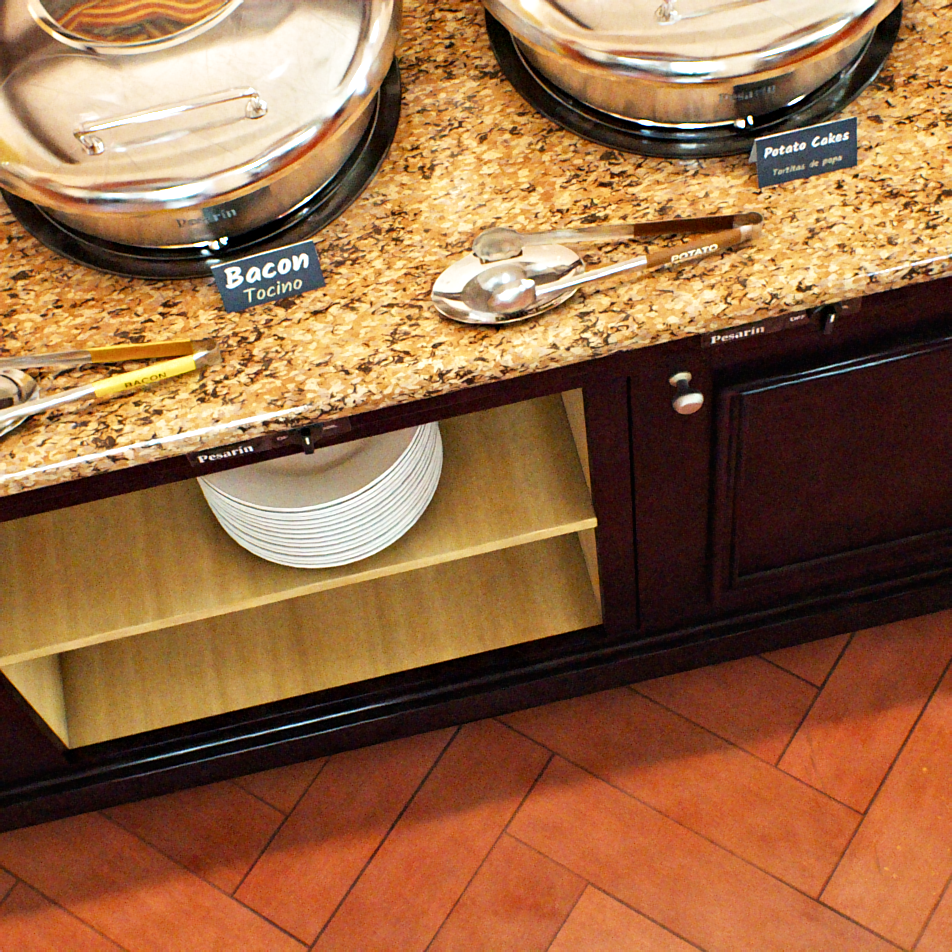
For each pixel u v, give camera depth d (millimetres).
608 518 1956
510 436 2012
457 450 2010
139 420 1510
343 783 2304
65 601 1964
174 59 1451
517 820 2258
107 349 1524
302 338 1535
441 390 1529
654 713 2310
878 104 1598
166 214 1469
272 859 2264
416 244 1572
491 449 2006
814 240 1533
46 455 1505
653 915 2182
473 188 1596
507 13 1517
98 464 1516
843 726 2276
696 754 2277
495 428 2019
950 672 2298
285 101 1456
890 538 2158
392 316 1537
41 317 1573
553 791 2272
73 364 1545
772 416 1834
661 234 1543
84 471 1520
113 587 1967
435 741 2320
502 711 2317
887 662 2313
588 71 1497
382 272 1561
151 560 1979
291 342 1534
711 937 2162
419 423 1679
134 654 2290
